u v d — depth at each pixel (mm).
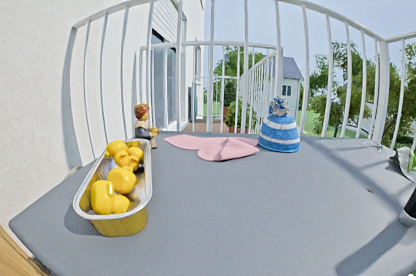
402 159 158
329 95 425
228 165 253
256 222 131
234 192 181
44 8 208
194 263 89
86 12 428
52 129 403
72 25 381
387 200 106
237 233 119
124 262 78
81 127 583
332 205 136
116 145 183
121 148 188
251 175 220
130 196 160
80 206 91
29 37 202
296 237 106
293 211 140
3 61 141
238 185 196
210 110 476
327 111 442
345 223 103
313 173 215
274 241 106
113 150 180
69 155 503
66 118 481
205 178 212
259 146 344
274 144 315
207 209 151
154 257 90
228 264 88
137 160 206
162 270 79
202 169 238
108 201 109
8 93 181
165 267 82
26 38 192
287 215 135
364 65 368
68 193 137
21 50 190
